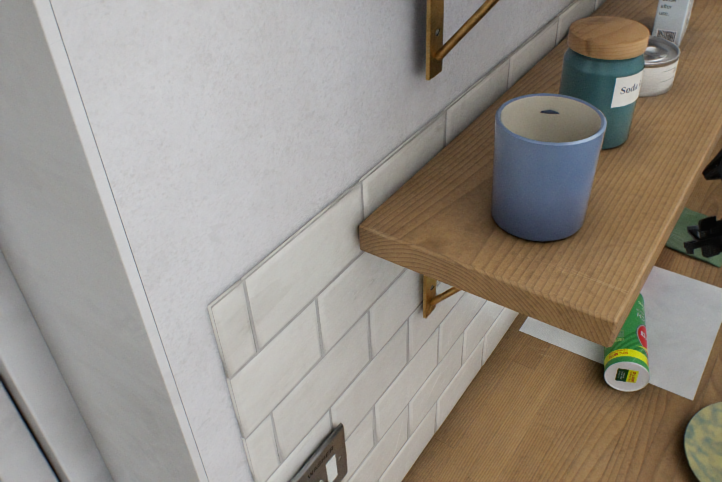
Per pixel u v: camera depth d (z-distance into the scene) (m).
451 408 1.038
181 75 0.386
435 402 0.968
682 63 0.812
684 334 1.145
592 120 0.538
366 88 0.553
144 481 0.634
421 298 0.788
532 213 0.536
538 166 0.508
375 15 0.530
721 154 1.187
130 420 0.554
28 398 0.580
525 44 0.808
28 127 0.371
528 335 1.164
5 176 0.429
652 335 1.147
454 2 0.632
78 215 0.395
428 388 0.915
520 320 1.193
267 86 0.451
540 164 0.506
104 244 0.396
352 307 0.648
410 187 0.629
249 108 0.443
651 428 1.002
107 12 0.333
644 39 0.603
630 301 0.505
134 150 0.375
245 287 0.497
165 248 0.420
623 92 0.624
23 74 0.342
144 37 0.356
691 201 1.446
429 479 0.956
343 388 0.691
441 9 0.580
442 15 0.585
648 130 0.690
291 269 0.537
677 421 1.010
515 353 1.133
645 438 0.989
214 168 0.434
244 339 0.514
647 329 1.159
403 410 0.867
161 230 0.412
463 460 0.977
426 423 0.958
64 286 0.474
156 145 0.387
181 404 0.484
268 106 0.458
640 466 0.954
